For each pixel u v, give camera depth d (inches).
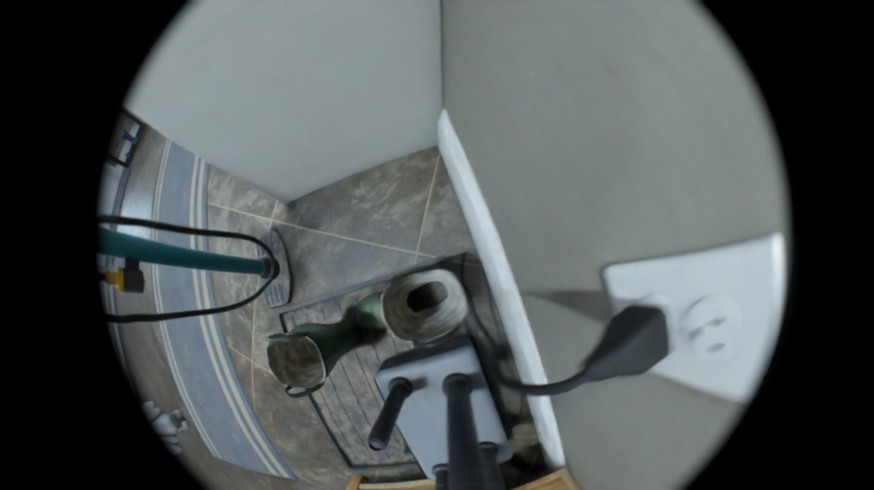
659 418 3.09
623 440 4.59
